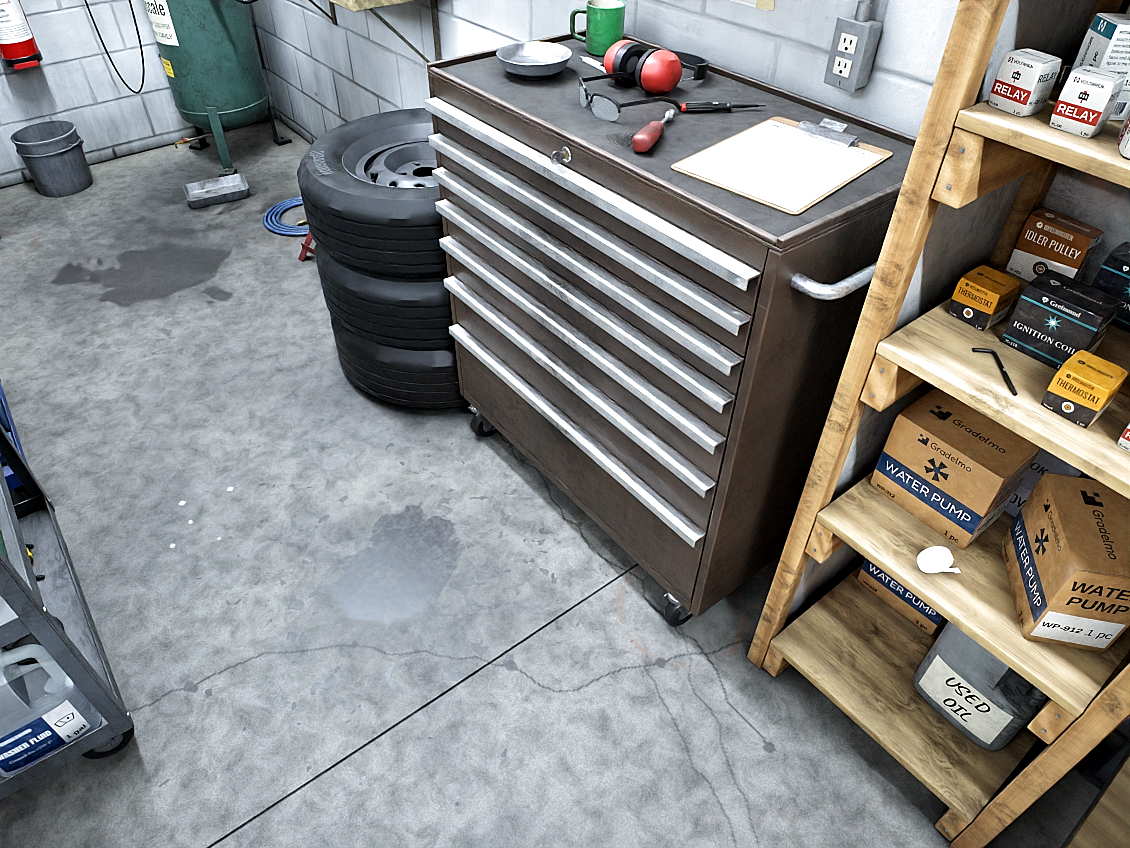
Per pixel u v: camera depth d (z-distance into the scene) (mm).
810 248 1043
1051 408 933
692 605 1571
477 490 2014
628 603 1755
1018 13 856
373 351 2127
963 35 788
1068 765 1069
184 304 2658
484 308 1731
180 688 1582
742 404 1187
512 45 1521
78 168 3278
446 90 1502
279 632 1687
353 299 2003
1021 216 1171
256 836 1367
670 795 1433
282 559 1838
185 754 1477
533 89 1439
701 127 1305
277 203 3239
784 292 1064
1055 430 909
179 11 3012
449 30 2323
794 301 1097
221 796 1419
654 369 1335
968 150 837
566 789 1440
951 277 1172
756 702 1575
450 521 1933
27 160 3169
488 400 1973
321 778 1449
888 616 1593
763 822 1396
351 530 1908
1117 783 1262
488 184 1524
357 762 1473
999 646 1091
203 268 2839
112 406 2250
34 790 1416
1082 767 1468
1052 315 971
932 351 1025
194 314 2612
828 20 1341
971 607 1141
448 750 1494
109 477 2033
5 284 2754
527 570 1822
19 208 3209
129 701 1558
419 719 1541
